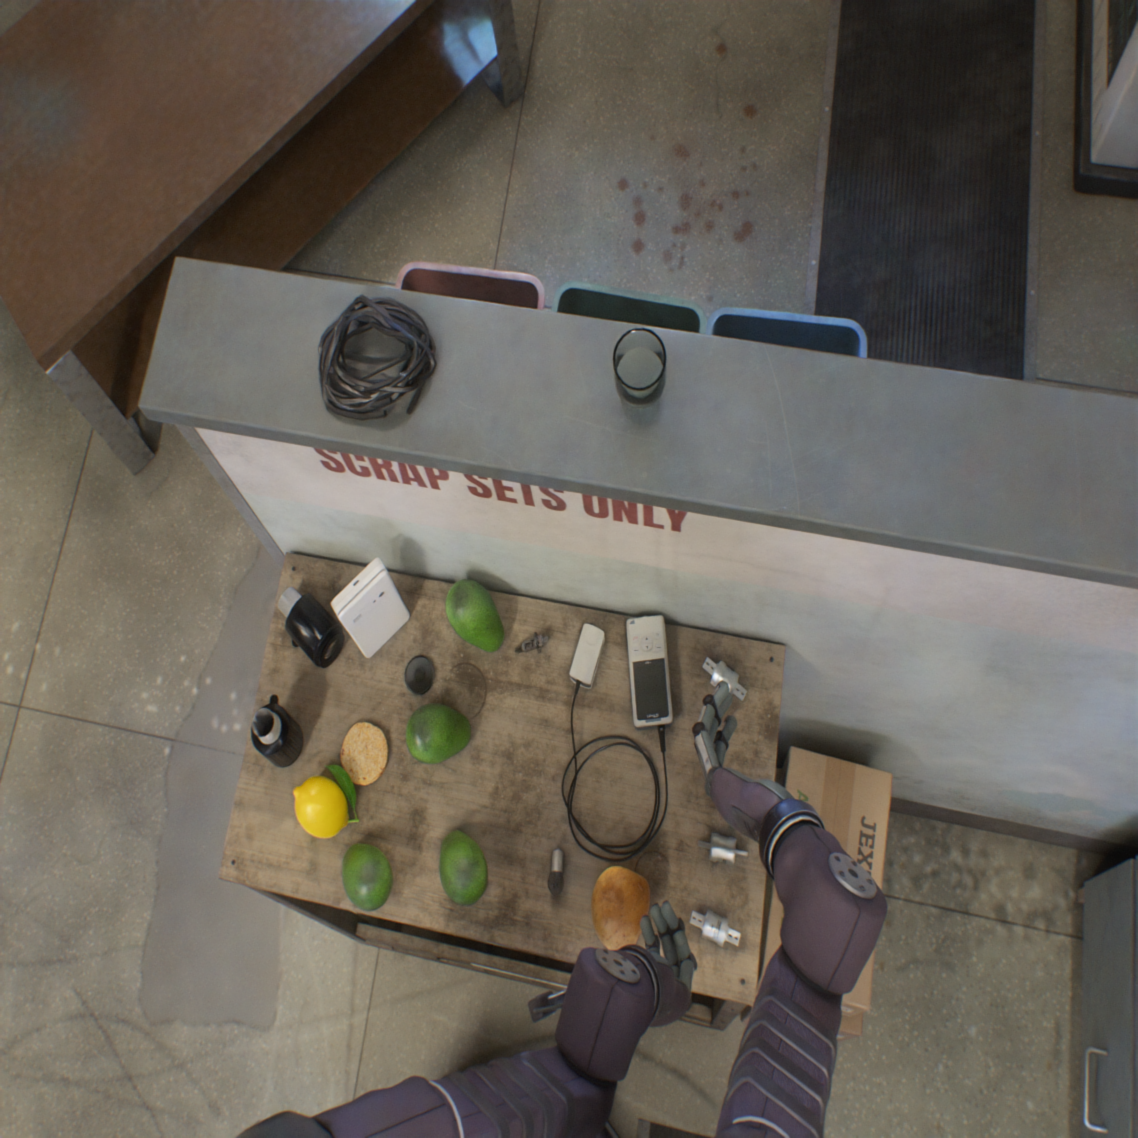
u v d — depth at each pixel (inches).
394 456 50.20
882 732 71.57
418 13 92.70
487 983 87.16
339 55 90.84
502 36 101.86
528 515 54.77
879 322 98.97
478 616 60.84
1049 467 46.49
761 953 70.71
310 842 61.16
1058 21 105.59
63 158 90.77
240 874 61.07
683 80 107.93
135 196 89.06
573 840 59.80
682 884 58.64
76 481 102.63
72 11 94.84
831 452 47.61
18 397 105.65
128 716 95.99
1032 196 100.78
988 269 99.33
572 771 60.81
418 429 49.81
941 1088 82.03
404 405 50.20
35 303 87.25
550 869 59.51
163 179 89.24
